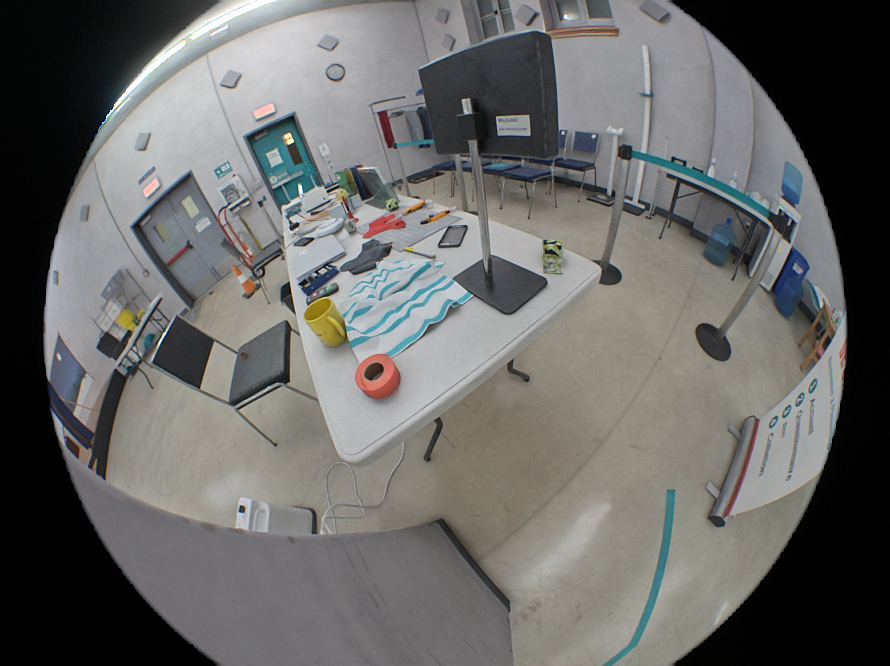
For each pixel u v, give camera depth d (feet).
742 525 1.072
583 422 3.183
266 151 9.389
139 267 6.791
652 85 3.693
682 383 3.045
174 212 7.532
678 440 2.513
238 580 0.264
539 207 8.332
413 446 3.485
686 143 4.259
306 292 2.364
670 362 3.361
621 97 5.032
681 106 3.414
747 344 2.902
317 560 0.586
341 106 9.703
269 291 8.194
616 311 4.396
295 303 2.343
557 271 1.846
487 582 1.919
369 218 3.631
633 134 5.787
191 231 8.886
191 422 4.484
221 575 0.233
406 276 2.063
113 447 3.992
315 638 0.267
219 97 5.236
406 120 11.855
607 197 8.061
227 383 5.219
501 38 0.538
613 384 3.438
